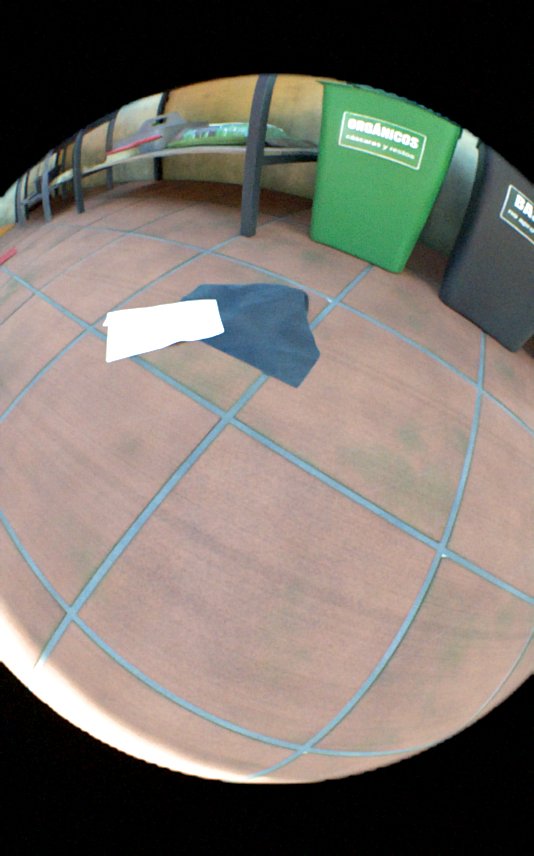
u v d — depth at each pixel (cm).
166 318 40.6
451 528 29.7
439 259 68.1
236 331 40.5
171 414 33.4
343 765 11.6
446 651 21.6
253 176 43.1
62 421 31.4
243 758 13.3
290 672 21.0
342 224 51.9
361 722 17.1
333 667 21.4
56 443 29.9
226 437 32.7
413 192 36.7
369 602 25.1
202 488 29.6
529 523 30.0
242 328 40.8
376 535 28.7
